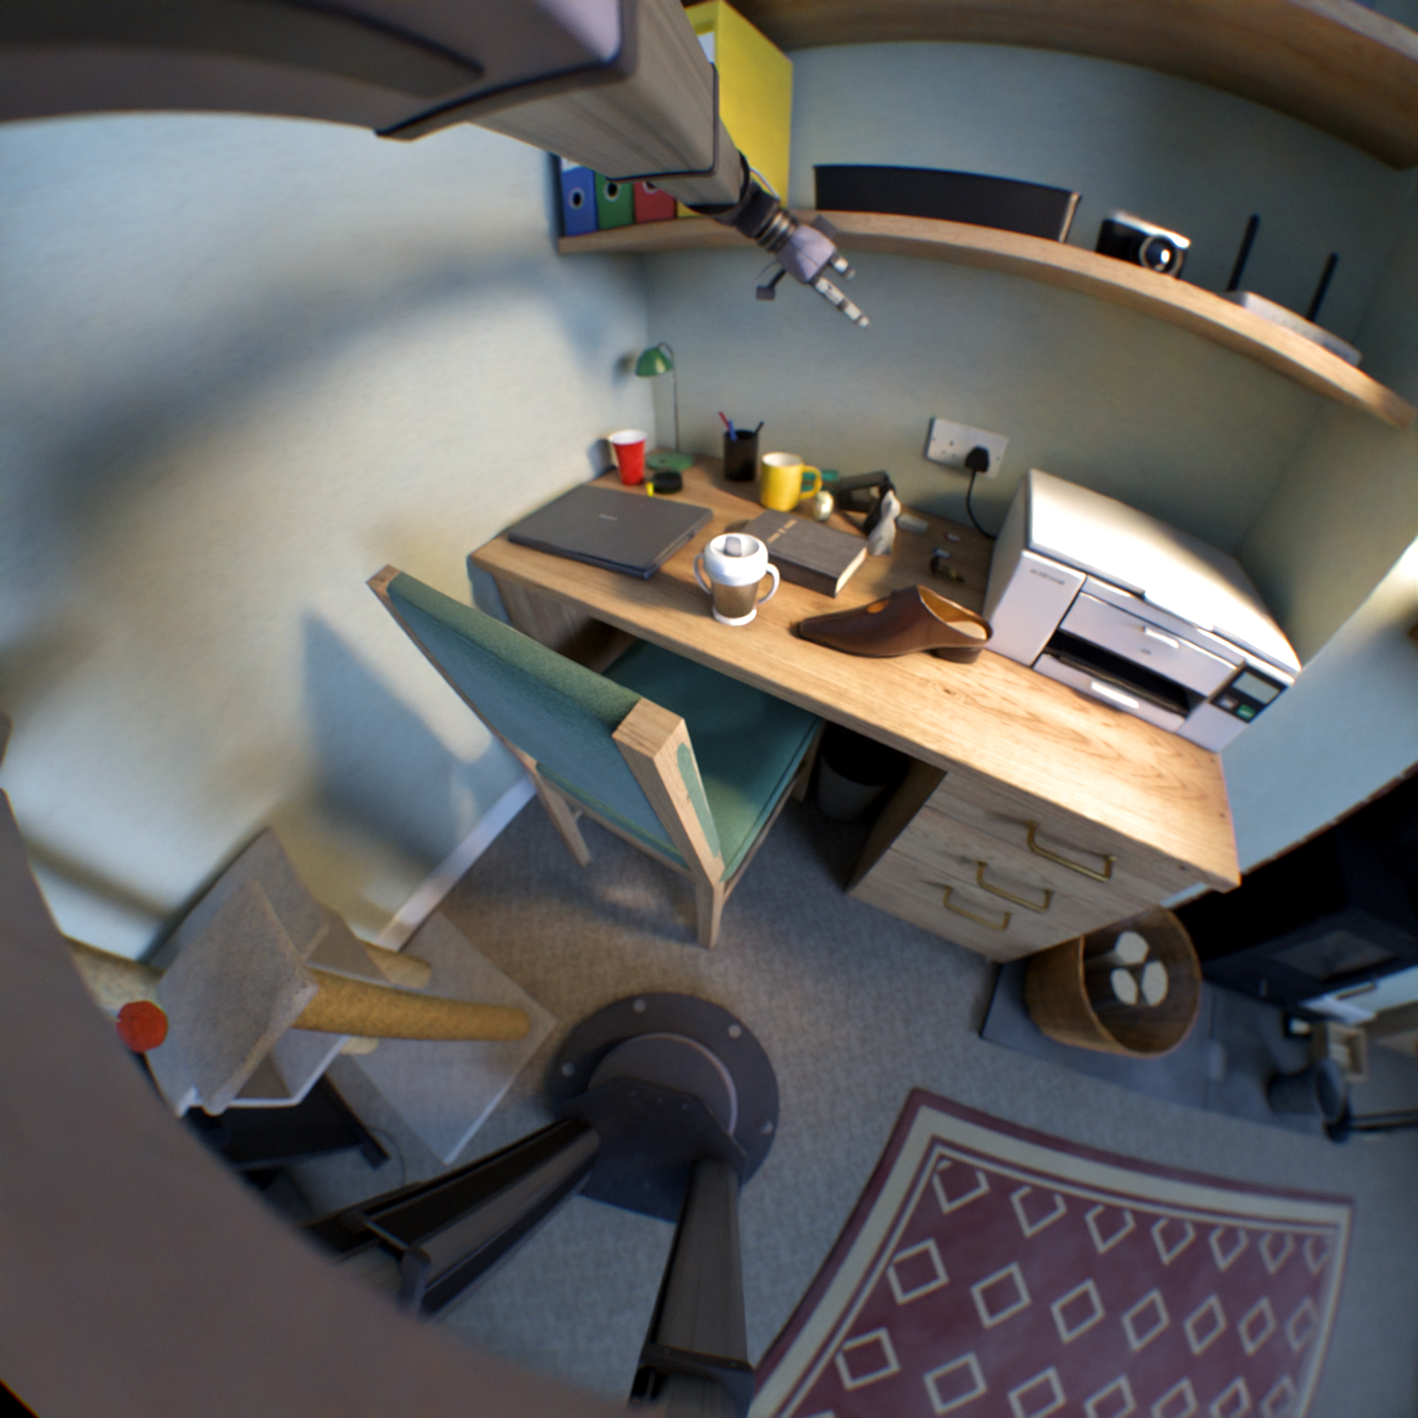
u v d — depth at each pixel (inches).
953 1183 22.86
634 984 35.71
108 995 8.16
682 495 35.52
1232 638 14.75
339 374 17.02
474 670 14.95
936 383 27.62
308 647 21.87
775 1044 32.36
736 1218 14.76
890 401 30.33
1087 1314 11.87
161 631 13.49
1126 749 18.78
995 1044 30.79
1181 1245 13.39
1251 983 24.55
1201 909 30.56
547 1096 28.38
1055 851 20.61
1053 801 17.13
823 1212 22.44
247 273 10.27
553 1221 21.11
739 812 27.70
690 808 14.95
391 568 16.59
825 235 16.56
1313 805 16.42
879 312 25.98
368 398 19.16
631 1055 27.60
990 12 7.40
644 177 7.93
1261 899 23.61
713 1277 9.01
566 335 28.69
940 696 21.18
